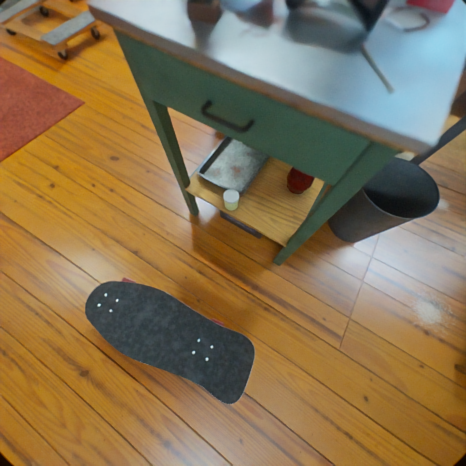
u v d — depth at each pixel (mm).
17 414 752
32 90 1399
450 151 1246
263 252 990
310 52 302
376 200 976
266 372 802
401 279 948
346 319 879
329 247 1004
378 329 867
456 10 351
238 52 301
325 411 760
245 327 862
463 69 1273
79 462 705
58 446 719
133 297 805
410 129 244
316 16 339
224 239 1014
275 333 855
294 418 751
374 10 279
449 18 339
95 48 1603
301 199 804
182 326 767
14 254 974
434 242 1021
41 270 946
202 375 709
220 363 718
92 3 343
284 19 335
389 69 287
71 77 1469
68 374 796
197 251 988
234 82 314
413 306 904
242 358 709
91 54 1574
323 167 347
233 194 729
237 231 1031
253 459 710
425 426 751
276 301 904
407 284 940
